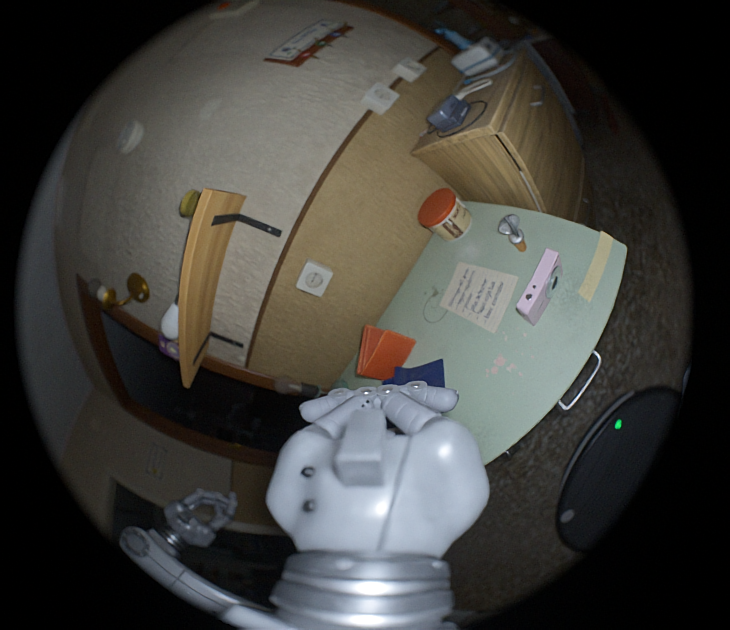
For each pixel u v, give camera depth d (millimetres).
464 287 320
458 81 212
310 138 298
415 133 324
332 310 518
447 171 338
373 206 408
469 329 285
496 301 251
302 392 504
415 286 454
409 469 51
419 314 409
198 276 264
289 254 422
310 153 318
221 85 136
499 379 206
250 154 284
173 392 2374
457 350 292
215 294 403
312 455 69
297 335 532
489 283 272
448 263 377
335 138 309
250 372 545
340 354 601
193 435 827
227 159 272
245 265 406
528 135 131
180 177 247
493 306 254
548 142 131
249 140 264
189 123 172
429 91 248
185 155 221
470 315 291
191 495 139
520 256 225
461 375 266
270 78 173
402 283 525
